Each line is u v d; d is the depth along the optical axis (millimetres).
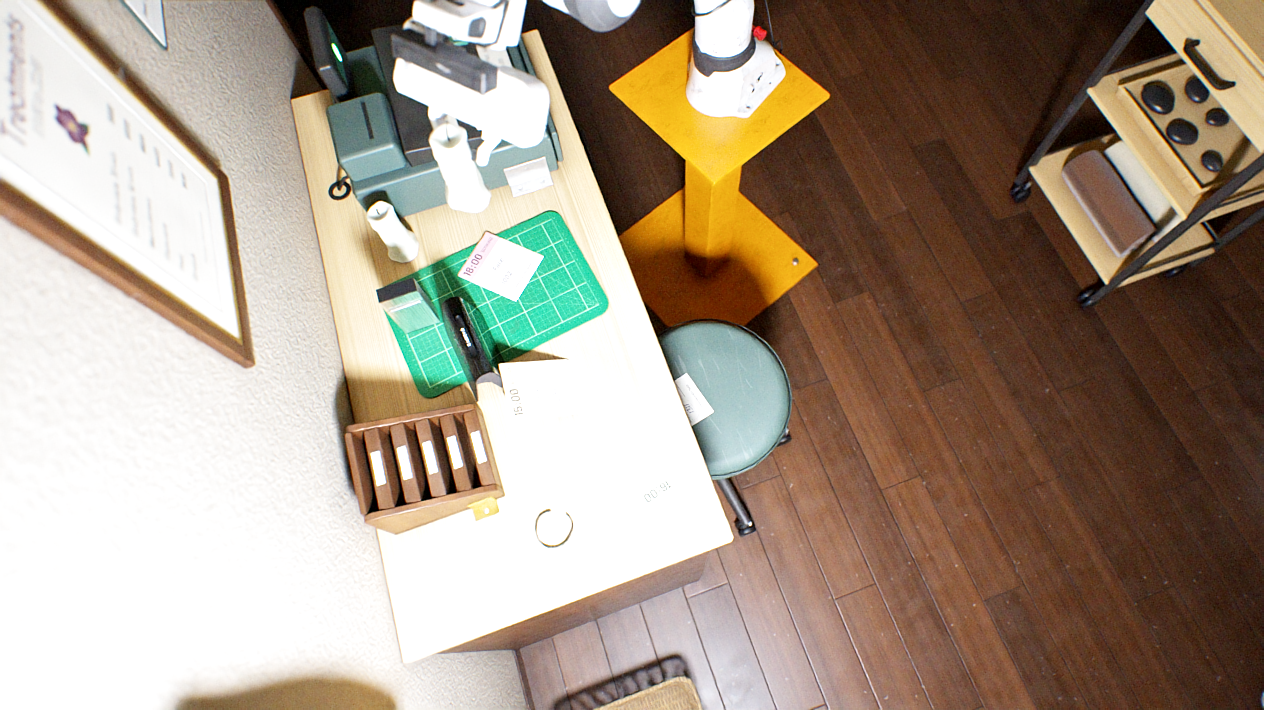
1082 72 2345
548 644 1728
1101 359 1969
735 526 1823
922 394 1944
